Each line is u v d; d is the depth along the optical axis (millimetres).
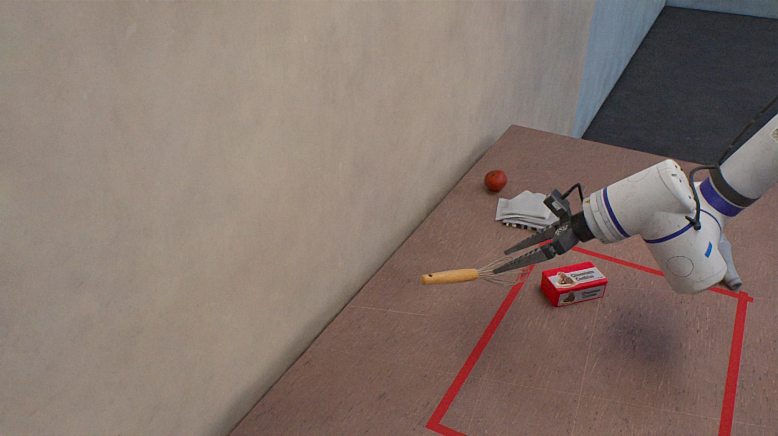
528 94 2594
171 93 882
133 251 896
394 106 1518
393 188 1638
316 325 1453
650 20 5704
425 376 1277
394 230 1716
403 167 1660
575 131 3781
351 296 1581
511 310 1437
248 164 1077
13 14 661
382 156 1531
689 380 1264
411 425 1179
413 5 1469
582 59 3403
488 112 2182
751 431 1163
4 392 769
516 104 2472
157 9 824
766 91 4631
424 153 1763
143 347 965
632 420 1185
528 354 1325
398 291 1494
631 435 1158
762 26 5886
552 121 3138
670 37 5644
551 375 1278
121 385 944
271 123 1104
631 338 1362
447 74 1763
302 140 1204
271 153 1127
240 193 1078
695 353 1325
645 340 1357
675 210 1098
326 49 1196
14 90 683
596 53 3729
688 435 1157
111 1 760
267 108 1083
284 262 1260
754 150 1117
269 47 1046
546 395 1236
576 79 3400
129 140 838
